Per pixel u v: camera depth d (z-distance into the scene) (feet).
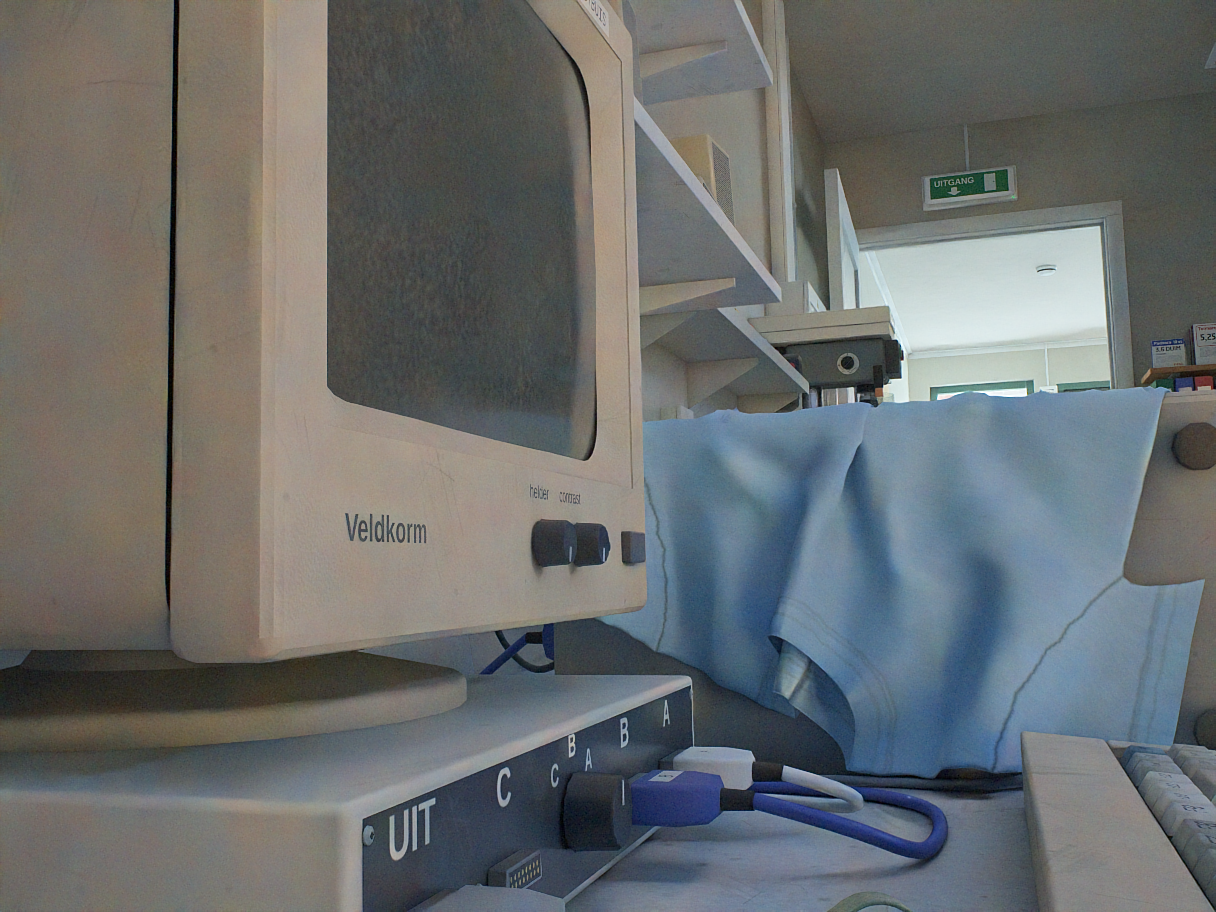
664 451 2.159
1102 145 13.537
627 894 1.317
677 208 3.600
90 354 0.945
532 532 1.365
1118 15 11.325
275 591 0.873
